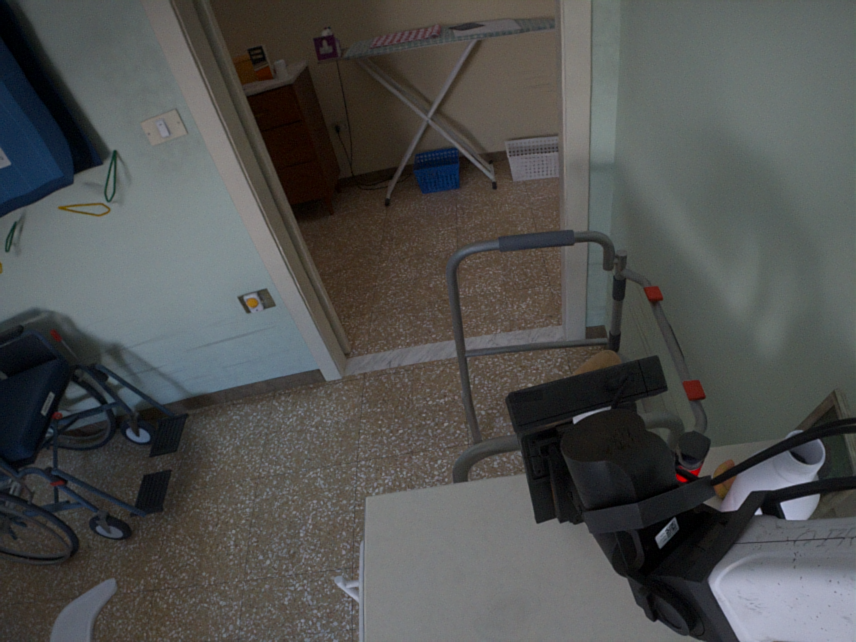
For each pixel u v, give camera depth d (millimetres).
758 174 606
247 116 1086
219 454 1759
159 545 1571
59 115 803
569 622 518
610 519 323
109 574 1515
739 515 286
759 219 637
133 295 1359
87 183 998
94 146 923
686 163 833
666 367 1220
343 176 2698
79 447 1781
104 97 832
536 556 556
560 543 562
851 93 382
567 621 519
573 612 523
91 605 1444
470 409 1495
